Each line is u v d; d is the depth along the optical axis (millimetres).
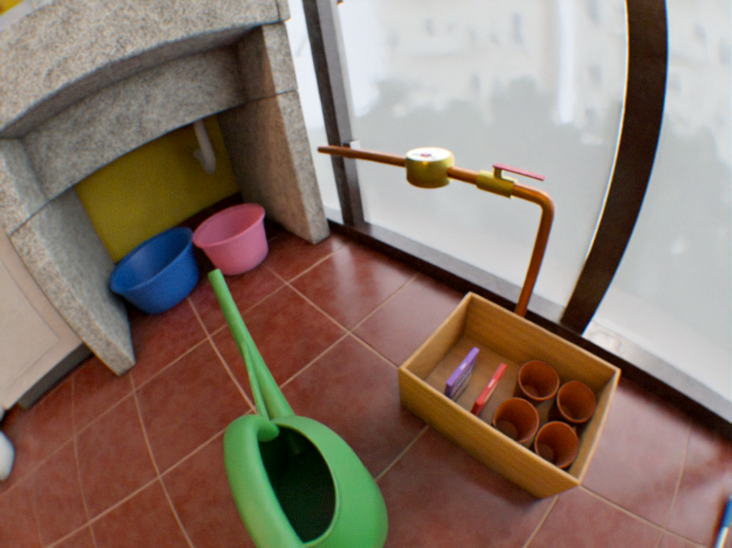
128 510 297
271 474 337
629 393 357
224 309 389
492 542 255
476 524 283
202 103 627
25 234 299
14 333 371
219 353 602
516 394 397
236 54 619
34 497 227
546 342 393
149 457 396
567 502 264
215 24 395
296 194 797
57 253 398
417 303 643
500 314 445
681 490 168
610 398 274
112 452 392
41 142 344
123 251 923
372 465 386
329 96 624
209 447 423
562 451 304
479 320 492
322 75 596
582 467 223
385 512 298
